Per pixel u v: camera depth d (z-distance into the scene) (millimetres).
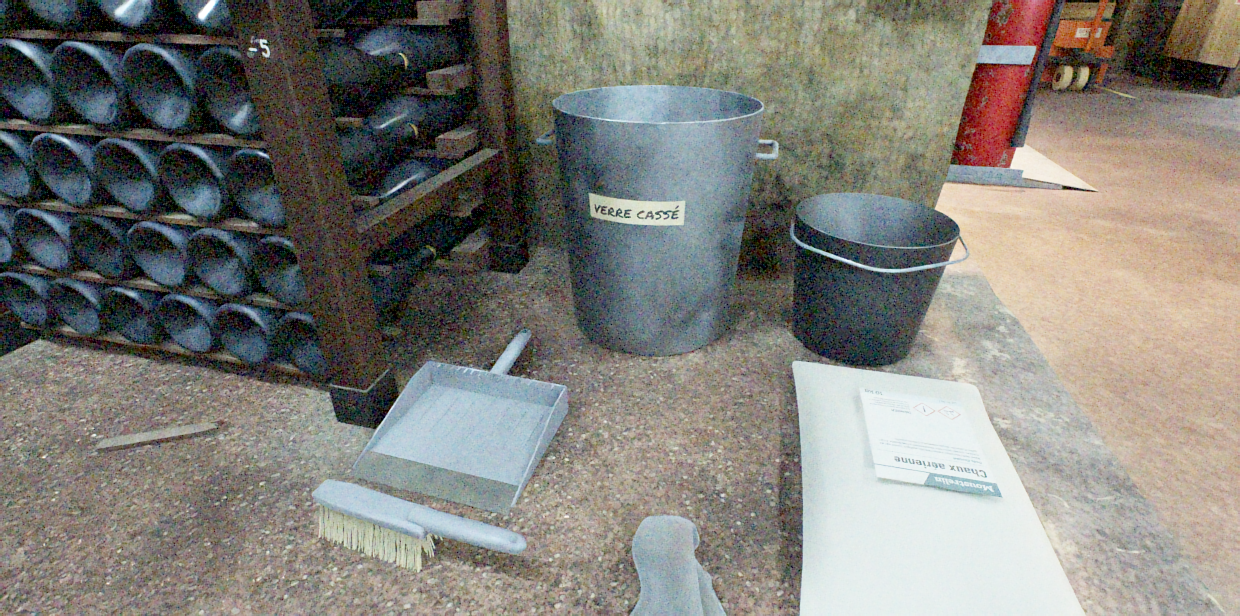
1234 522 839
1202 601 642
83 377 1000
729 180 923
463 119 1294
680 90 1147
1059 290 1477
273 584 655
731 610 629
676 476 801
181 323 972
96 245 939
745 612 627
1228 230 1847
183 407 929
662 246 940
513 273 1358
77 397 952
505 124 1206
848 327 994
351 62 851
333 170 737
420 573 667
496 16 1111
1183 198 2126
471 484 779
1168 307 1400
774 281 1330
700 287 1001
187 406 931
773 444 856
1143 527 728
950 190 2202
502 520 734
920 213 1076
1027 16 1178
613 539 710
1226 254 1680
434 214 1273
